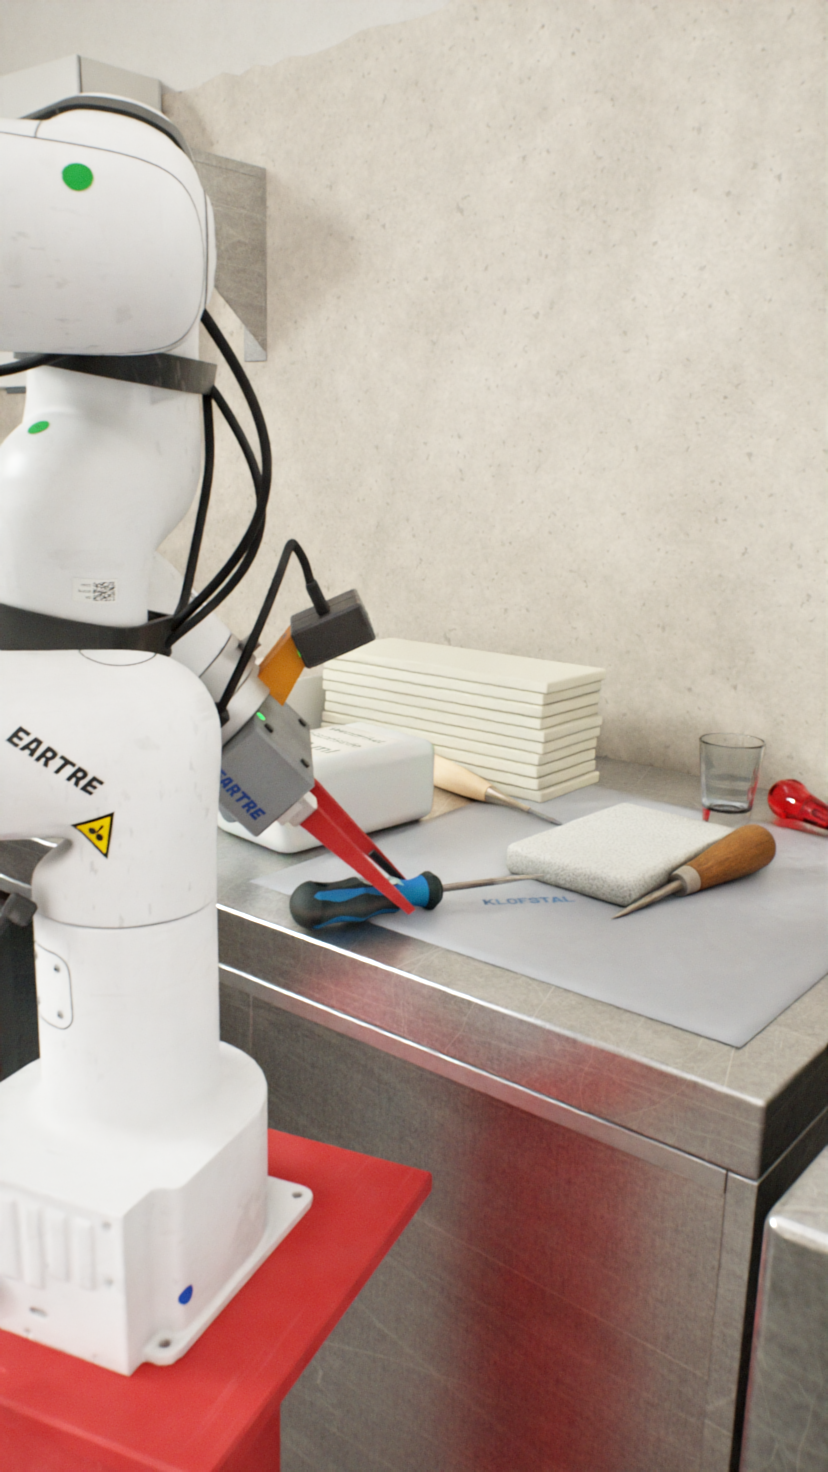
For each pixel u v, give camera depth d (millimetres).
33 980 1165
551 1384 685
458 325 1177
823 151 938
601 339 1083
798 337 974
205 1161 508
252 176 1287
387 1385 775
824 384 967
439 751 1029
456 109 1138
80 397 537
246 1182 542
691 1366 622
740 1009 616
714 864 779
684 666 1086
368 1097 741
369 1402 789
